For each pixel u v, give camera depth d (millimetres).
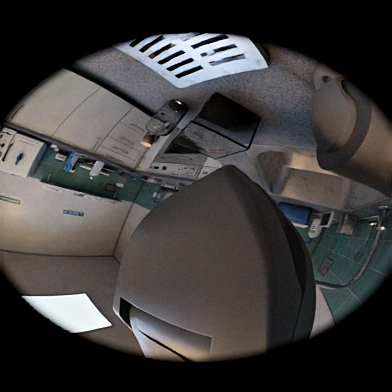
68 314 485
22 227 939
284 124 154
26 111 383
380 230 187
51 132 679
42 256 1131
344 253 417
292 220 628
